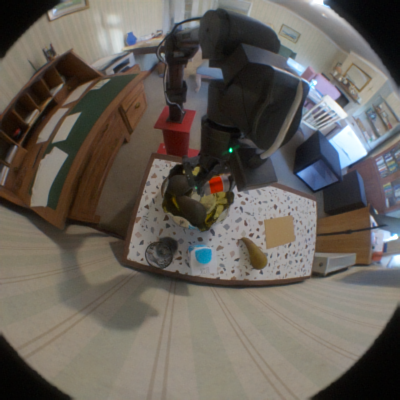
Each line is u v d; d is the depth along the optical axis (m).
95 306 0.136
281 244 0.423
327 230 0.885
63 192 0.294
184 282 0.394
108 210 1.012
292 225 0.446
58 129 0.358
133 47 0.749
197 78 1.256
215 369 0.062
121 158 1.147
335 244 0.726
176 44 0.163
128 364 0.051
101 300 0.161
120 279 0.283
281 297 0.283
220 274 0.388
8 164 0.216
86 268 0.254
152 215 0.425
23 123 0.232
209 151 0.178
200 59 1.957
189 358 0.083
